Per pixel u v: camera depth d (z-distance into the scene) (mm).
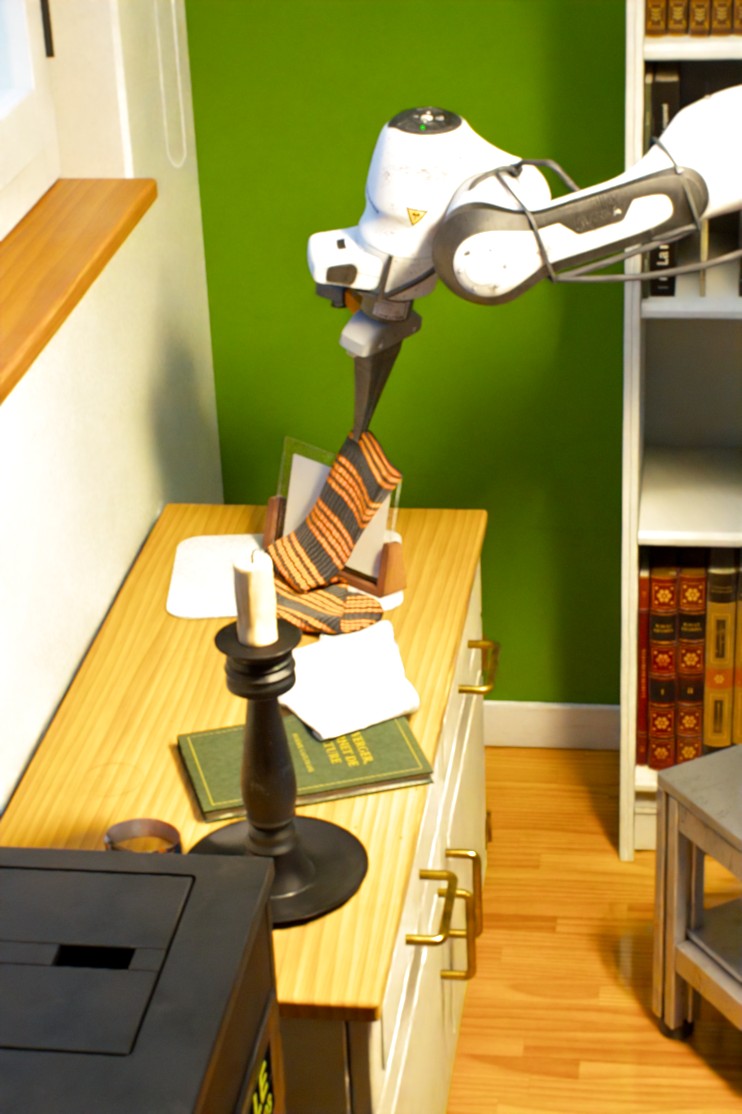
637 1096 2432
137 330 2521
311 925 1831
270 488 2988
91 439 2340
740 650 2723
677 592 2694
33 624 2149
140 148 2515
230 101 2755
